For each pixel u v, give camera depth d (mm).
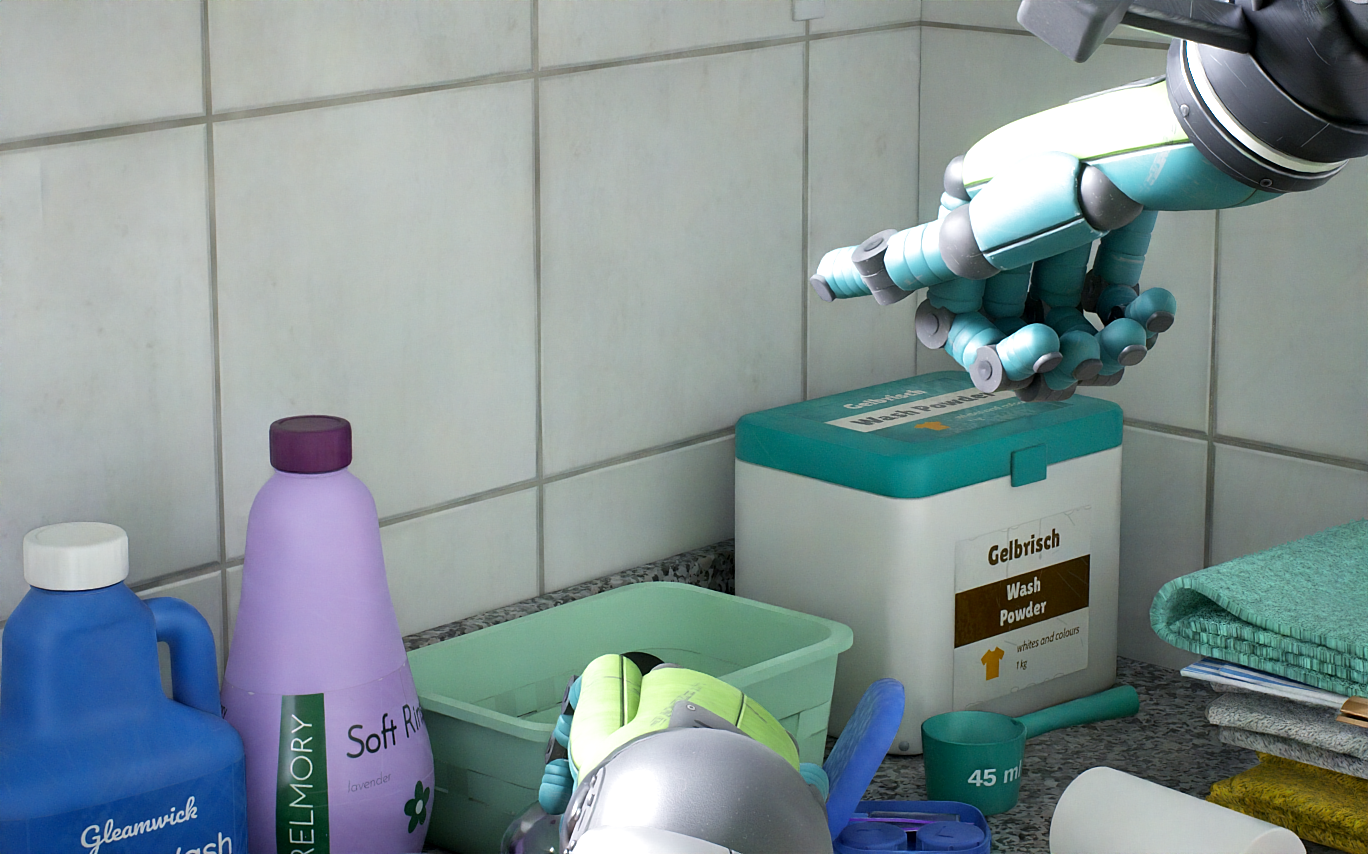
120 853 1254
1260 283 1656
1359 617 1440
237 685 1346
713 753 883
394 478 1528
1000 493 1595
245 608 1348
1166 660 1732
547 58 1565
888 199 1777
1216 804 1502
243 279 1442
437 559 1556
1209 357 1684
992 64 1747
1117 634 1751
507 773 1415
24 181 1346
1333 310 1630
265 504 1342
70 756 1246
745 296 1699
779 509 1611
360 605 1352
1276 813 1479
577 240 1598
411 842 1378
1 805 1227
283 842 1338
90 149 1369
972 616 1593
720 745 887
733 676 1464
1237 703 1469
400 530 1535
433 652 1502
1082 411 1642
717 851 842
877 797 1528
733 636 1581
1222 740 1491
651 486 1664
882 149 1767
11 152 1339
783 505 1608
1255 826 1345
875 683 1454
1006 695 1621
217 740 1286
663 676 1053
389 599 1376
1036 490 1614
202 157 1415
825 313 1750
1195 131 907
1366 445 1629
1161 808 1372
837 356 1763
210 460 1442
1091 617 1660
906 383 1704
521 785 1411
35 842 1232
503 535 1588
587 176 1597
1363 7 850
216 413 1441
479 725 1420
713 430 1694
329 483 1346
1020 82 1737
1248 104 888
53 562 1247
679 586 1603
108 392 1394
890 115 1768
